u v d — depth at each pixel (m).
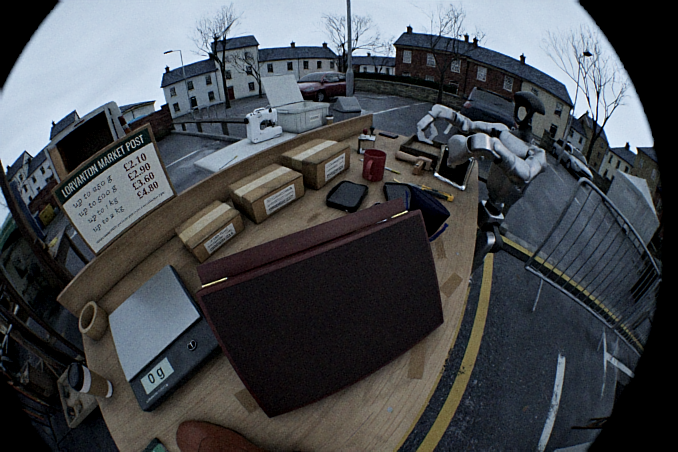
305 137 0.812
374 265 0.260
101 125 2.435
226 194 0.631
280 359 0.216
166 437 0.148
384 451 0.164
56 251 0.553
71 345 0.393
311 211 0.580
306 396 0.220
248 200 0.499
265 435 0.193
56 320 0.332
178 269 0.434
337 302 0.242
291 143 0.766
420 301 0.281
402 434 0.182
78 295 0.265
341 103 2.771
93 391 0.120
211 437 0.151
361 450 0.171
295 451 0.173
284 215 0.572
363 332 0.250
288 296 0.225
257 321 0.213
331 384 0.232
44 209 2.336
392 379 0.257
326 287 0.239
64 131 1.066
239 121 3.591
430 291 0.288
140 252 0.437
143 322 0.279
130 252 0.408
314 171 0.614
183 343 0.272
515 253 1.369
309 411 0.227
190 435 0.149
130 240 0.400
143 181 0.386
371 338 0.253
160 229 0.475
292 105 1.631
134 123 5.271
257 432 0.195
